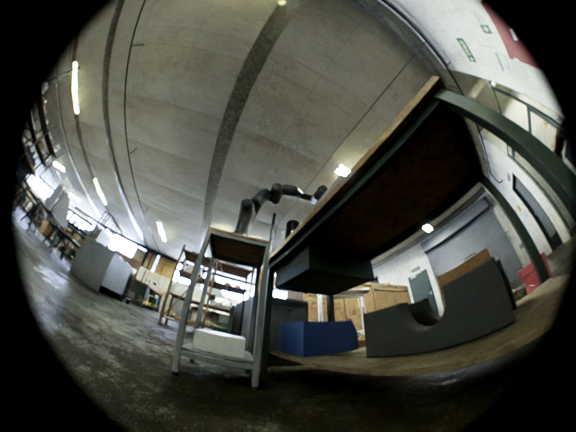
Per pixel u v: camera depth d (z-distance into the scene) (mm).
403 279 5633
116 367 141
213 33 1305
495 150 1729
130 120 2096
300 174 3405
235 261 1135
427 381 252
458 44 639
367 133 2652
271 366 876
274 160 3162
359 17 1130
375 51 1526
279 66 1858
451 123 381
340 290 1152
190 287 617
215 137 2745
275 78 2005
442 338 247
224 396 291
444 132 416
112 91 1444
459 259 3739
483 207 3185
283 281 1006
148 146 2690
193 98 2107
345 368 344
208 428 101
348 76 1920
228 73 1876
